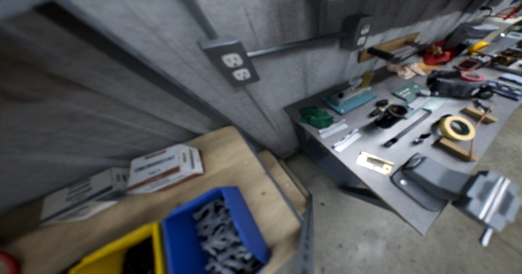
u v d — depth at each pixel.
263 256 0.233
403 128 0.510
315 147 1.190
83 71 0.209
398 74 0.756
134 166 0.298
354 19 0.376
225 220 0.283
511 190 0.268
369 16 0.372
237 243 0.262
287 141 0.971
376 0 0.424
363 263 0.833
